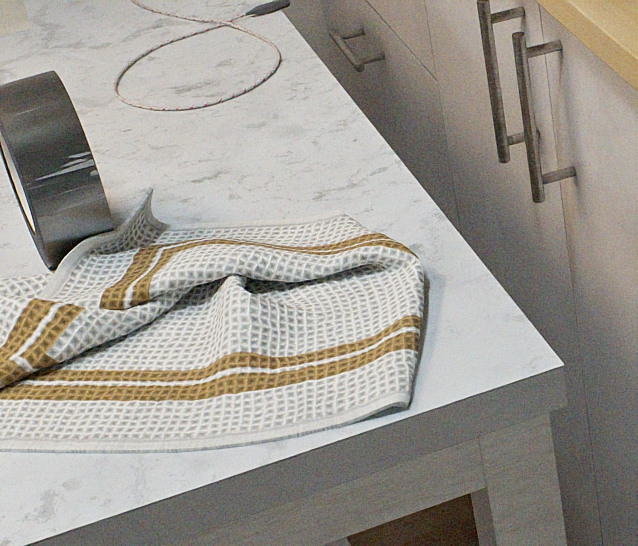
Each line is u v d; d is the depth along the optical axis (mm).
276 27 1494
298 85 1381
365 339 1031
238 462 942
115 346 1053
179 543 950
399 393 973
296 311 1053
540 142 1584
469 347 1024
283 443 954
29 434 978
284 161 1263
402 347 1008
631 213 1394
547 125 1546
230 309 1036
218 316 1052
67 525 906
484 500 1054
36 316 1037
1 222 1217
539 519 1065
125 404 997
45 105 1086
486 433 998
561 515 1071
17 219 1219
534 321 1807
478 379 994
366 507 998
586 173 1478
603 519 1781
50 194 1078
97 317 1043
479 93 1742
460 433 990
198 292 1099
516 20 1540
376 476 990
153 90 1398
